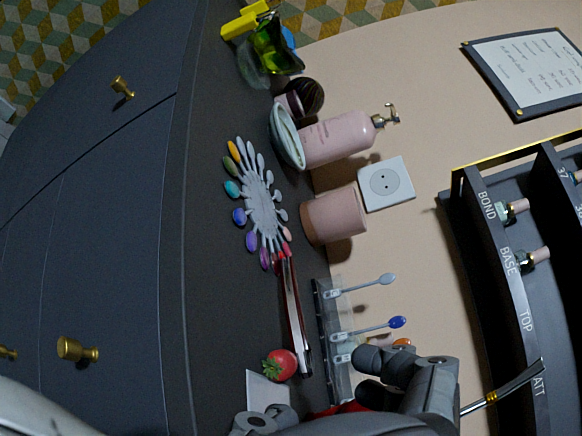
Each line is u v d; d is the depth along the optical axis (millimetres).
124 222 217
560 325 328
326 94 675
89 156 289
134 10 584
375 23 728
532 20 555
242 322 216
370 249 506
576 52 456
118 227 218
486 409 340
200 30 299
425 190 509
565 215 341
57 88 529
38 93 680
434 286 445
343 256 518
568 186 323
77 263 226
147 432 144
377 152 571
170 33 343
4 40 478
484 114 518
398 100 601
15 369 221
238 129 319
